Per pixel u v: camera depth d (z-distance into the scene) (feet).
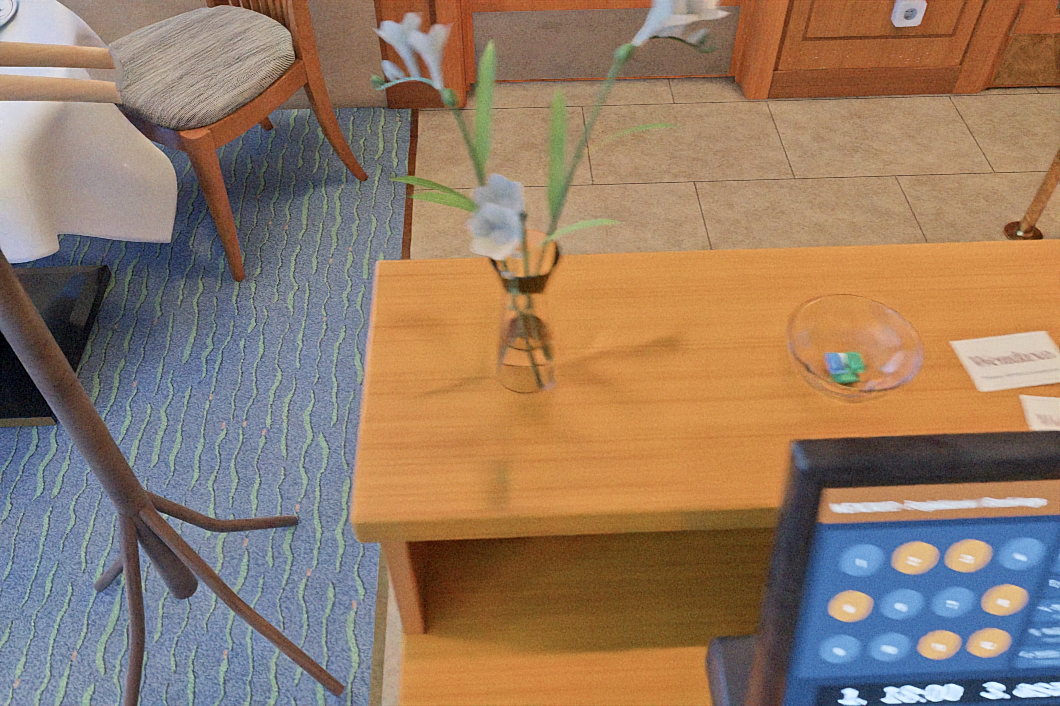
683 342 2.580
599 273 2.764
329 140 8.429
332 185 8.876
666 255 2.814
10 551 6.293
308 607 6.016
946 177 8.924
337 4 8.847
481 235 1.719
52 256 8.232
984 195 8.743
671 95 9.856
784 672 1.997
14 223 5.275
